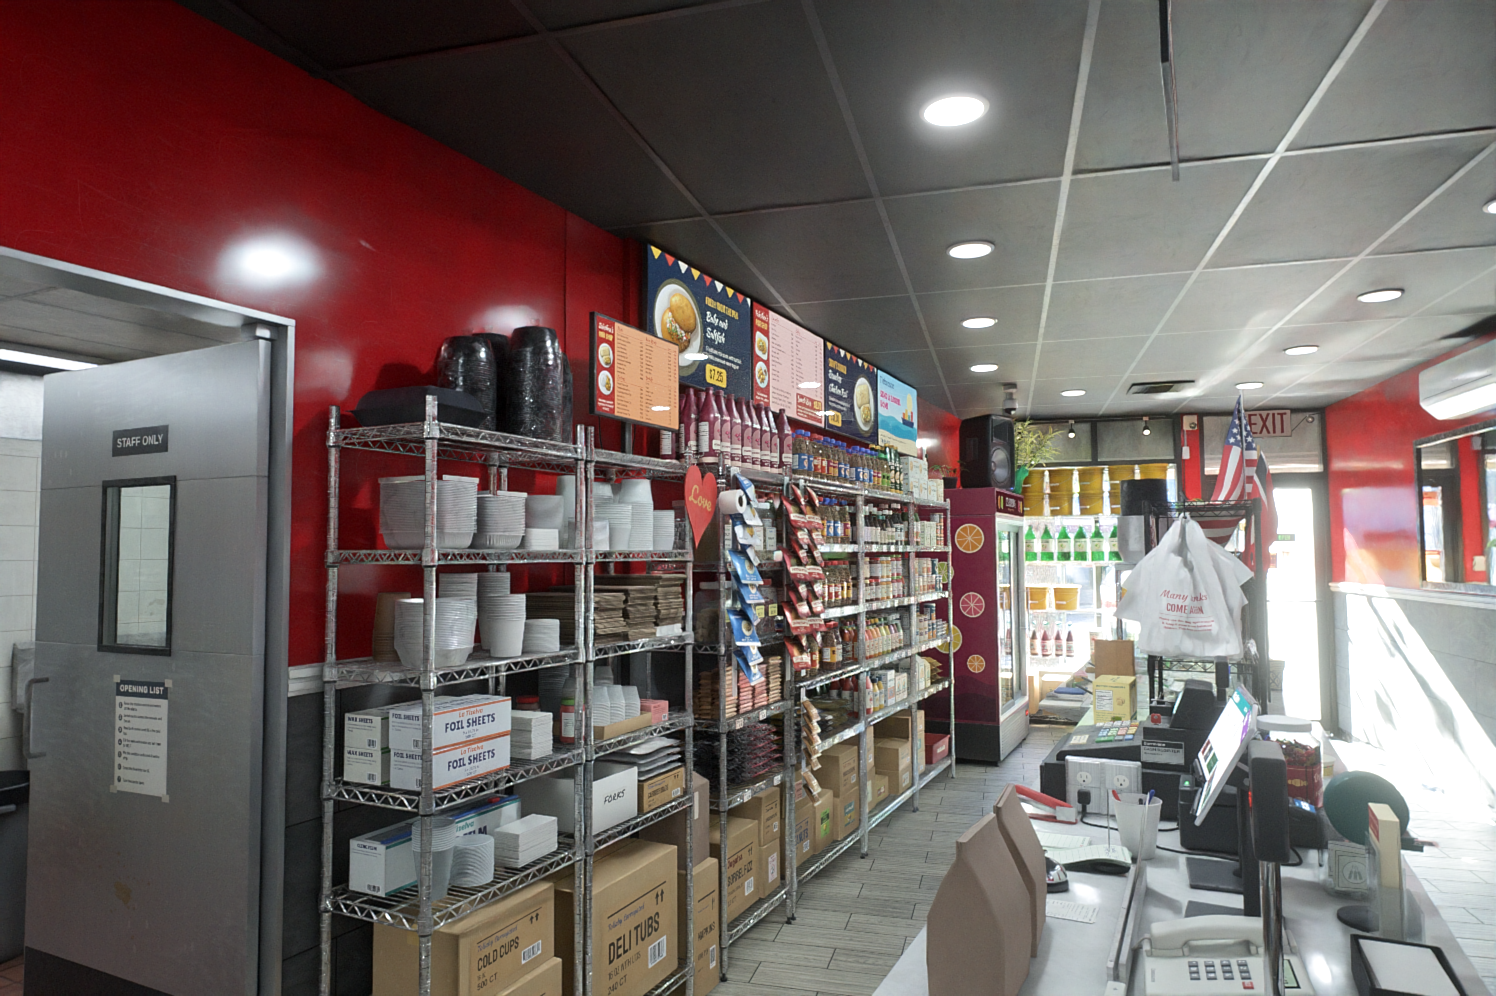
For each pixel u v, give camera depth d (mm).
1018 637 7605
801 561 3841
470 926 2259
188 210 2012
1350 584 7235
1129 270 3950
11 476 4028
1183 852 1870
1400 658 6373
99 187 1850
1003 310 4591
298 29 2106
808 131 2630
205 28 2059
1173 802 2093
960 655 6753
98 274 1838
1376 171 2933
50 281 1854
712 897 3280
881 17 2073
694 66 2277
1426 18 2089
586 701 2651
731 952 3568
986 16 2072
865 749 4726
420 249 2608
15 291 4161
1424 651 6004
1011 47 2199
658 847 3081
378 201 2479
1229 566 2845
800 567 3817
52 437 2575
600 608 2723
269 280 2182
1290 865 1793
